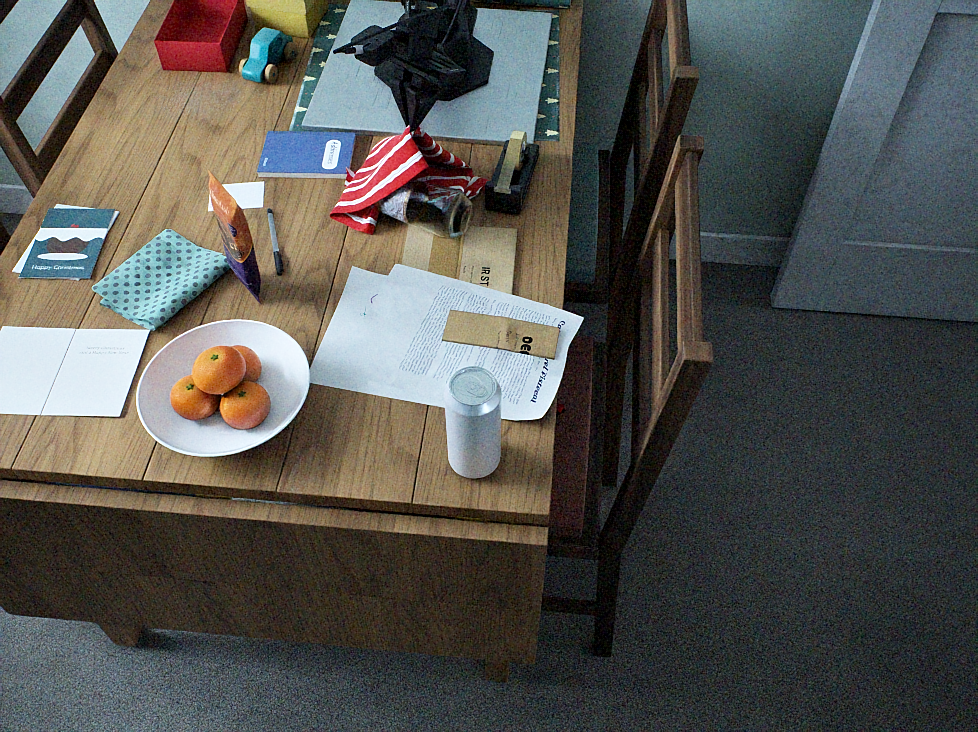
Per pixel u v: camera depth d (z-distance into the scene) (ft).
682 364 3.553
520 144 4.804
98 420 4.024
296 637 4.813
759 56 6.504
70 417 4.033
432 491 3.812
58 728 5.629
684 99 4.721
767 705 5.723
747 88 6.713
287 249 4.661
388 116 5.250
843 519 6.512
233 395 3.868
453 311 4.369
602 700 5.739
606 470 6.503
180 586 4.441
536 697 5.750
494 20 5.843
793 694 5.765
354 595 4.332
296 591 4.357
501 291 4.470
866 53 5.816
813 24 6.279
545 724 5.650
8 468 3.877
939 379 7.266
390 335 4.294
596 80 6.781
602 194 6.400
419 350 4.246
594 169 6.409
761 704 5.727
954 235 6.957
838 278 7.356
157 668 5.855
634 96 6.143
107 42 6.287
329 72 5.504
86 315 4.391
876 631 6.014
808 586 6.204
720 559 6.323
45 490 3.914
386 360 4.219
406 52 4.185
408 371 4.183
